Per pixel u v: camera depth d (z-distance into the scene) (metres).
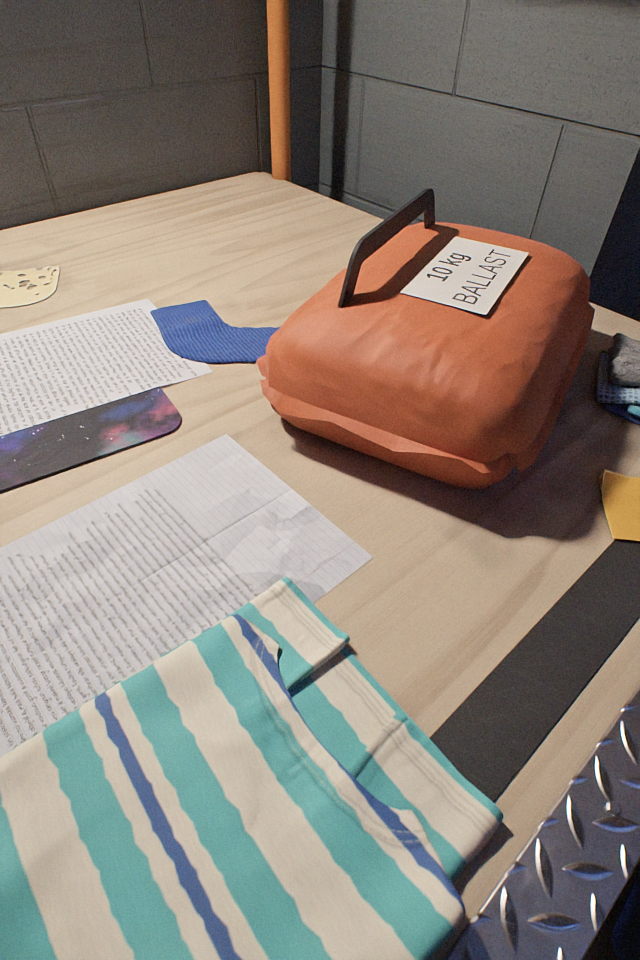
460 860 0.302
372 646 0.401
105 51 0.892
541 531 0.484
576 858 0.310
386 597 0.431
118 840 0.305
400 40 1.011
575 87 0.841
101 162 0.977
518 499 0.511
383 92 1.086
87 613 0.414
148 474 0.520
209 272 0.830
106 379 0.621
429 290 0.527
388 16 1.007
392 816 0.316
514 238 0.635
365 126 1.153
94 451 0.537
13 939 0.273
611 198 0.875
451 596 0.433
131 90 0.948
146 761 0.333
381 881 0.292
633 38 0.763
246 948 0.270
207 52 0.997
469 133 0.996
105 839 0.305
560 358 0.530
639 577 0.450
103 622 0.409
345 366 0.486
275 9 0.967
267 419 0.584
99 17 0.863
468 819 0.317
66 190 0.963
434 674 0.387
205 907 0.284
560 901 0.296
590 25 0.792
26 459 0.526
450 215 1.102
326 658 0.385
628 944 0.392
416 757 0.342
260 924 0.278
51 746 0.336
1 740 0.348
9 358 0.646
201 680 0.368
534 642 0.406
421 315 0.495
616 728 0.362
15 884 0.285
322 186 1.322
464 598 0.432
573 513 0.500
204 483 0.514
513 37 0.872
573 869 0.306
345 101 1.161
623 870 0.307
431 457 0.486
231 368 0.650
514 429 0.453
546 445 0.567
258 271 0.837
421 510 0.498
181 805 0.317
